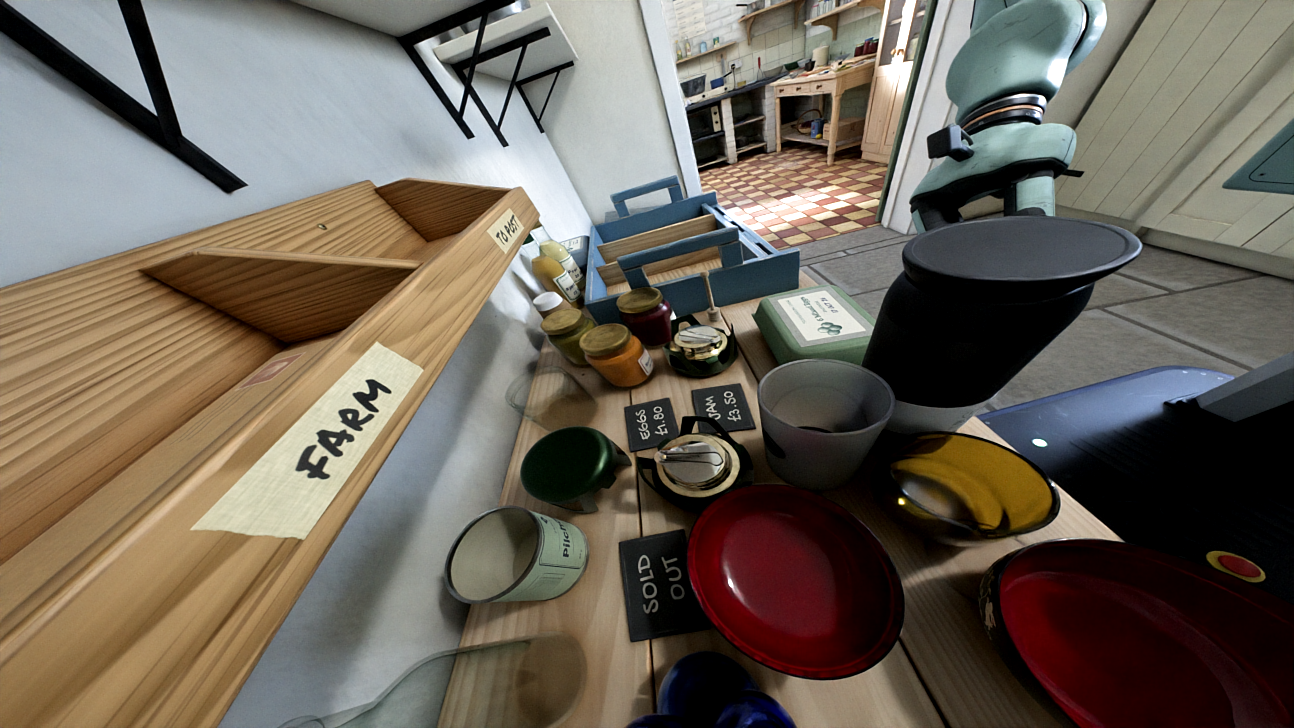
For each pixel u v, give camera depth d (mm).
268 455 88
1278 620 141
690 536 218
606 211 1625
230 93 259
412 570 263
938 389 190
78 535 112
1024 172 283
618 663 229
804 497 231
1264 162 309
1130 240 125
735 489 234
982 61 312
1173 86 1142
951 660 191
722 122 4016
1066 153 273
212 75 251
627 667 226
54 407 138
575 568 269
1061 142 269
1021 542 221
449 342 169
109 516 115
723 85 3837
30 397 134
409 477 288
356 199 321
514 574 292
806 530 241
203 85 243
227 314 200
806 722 187
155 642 64
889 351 193
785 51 3828
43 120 169
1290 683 141
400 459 286
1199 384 679
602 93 1250
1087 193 1462
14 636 53
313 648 195
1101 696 157
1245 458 571
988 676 183
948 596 211
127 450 151
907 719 179
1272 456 564
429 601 267
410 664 239
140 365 163
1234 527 512
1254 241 1051
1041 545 178
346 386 113
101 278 161
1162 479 579
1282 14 924
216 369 187
